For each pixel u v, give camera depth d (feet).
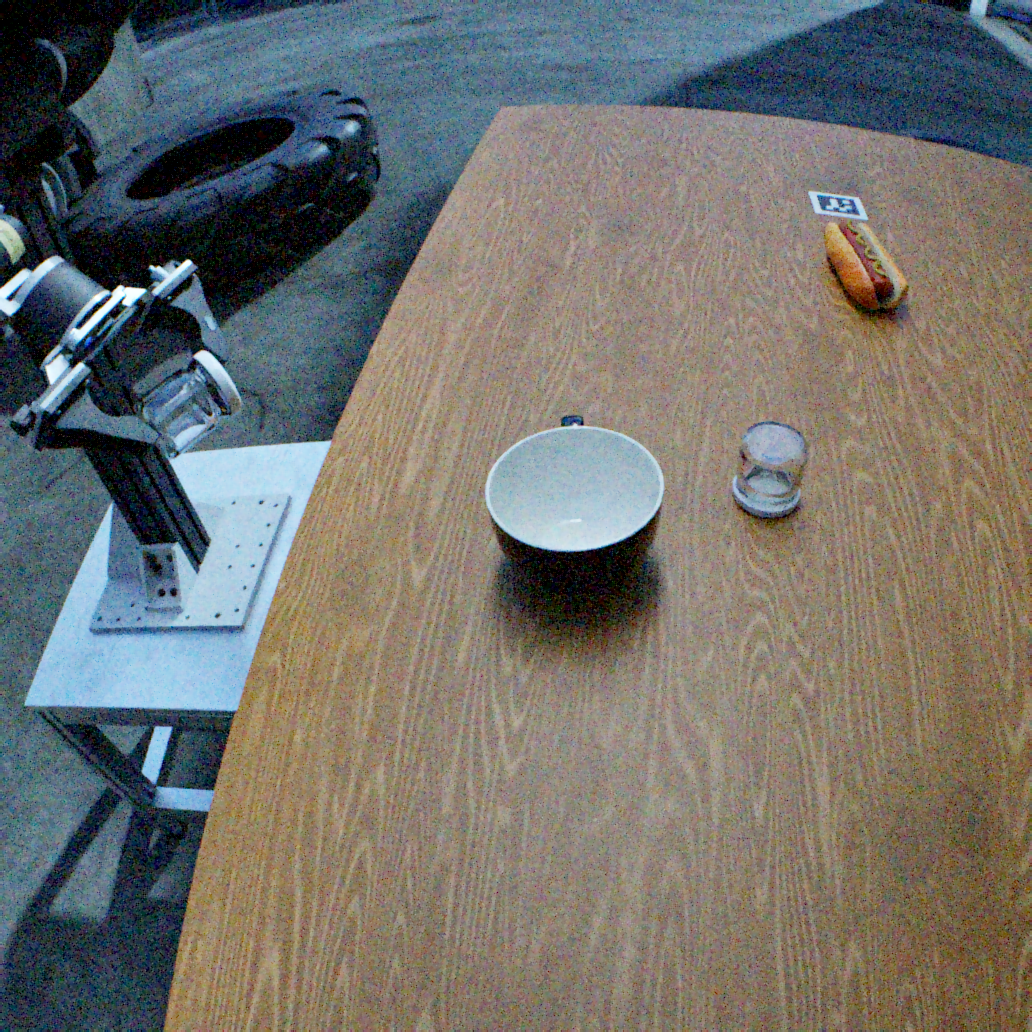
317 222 6.708
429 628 1.956
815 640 1.952
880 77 9.676
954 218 2.874
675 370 2.334
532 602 1.984
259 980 1.628
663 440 2.207
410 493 2.128
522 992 1.633
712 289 2.525
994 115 9.325
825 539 2.075
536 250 2.629
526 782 1.804
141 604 3.247
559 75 9.150
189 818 4.569
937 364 2.401
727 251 2.638
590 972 1.650
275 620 1.970
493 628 1.955
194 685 3.119
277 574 3.329
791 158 3.039
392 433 2.225
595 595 1.993
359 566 2.031
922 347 2.436
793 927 1.688
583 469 1.996
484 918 1.689
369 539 2.066
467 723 1.858
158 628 3.211
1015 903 1.707
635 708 1.875
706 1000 1.630
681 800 1.792
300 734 1.846
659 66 9.359
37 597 5.248
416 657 1.924
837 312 2.494
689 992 1.636
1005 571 2.056
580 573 1.814
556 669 1.912
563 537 2.034
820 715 1.874
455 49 10.008
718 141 3.095
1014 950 1.667
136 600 3.256
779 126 3.216
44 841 4.496
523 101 8.644
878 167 3.054
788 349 2.393
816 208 2.820
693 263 2.595
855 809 1.788
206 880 1.709
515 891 1.712
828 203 2.847
